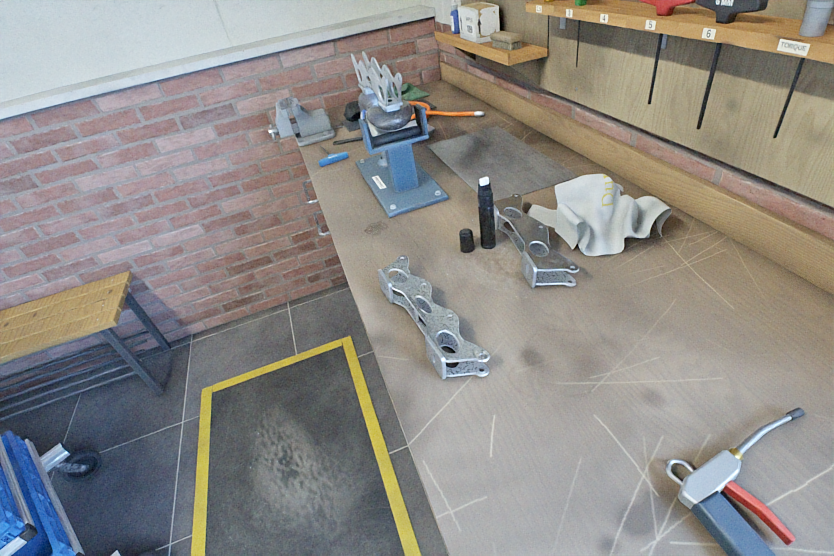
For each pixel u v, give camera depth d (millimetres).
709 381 548
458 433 545
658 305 661
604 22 740
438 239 886
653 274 715
